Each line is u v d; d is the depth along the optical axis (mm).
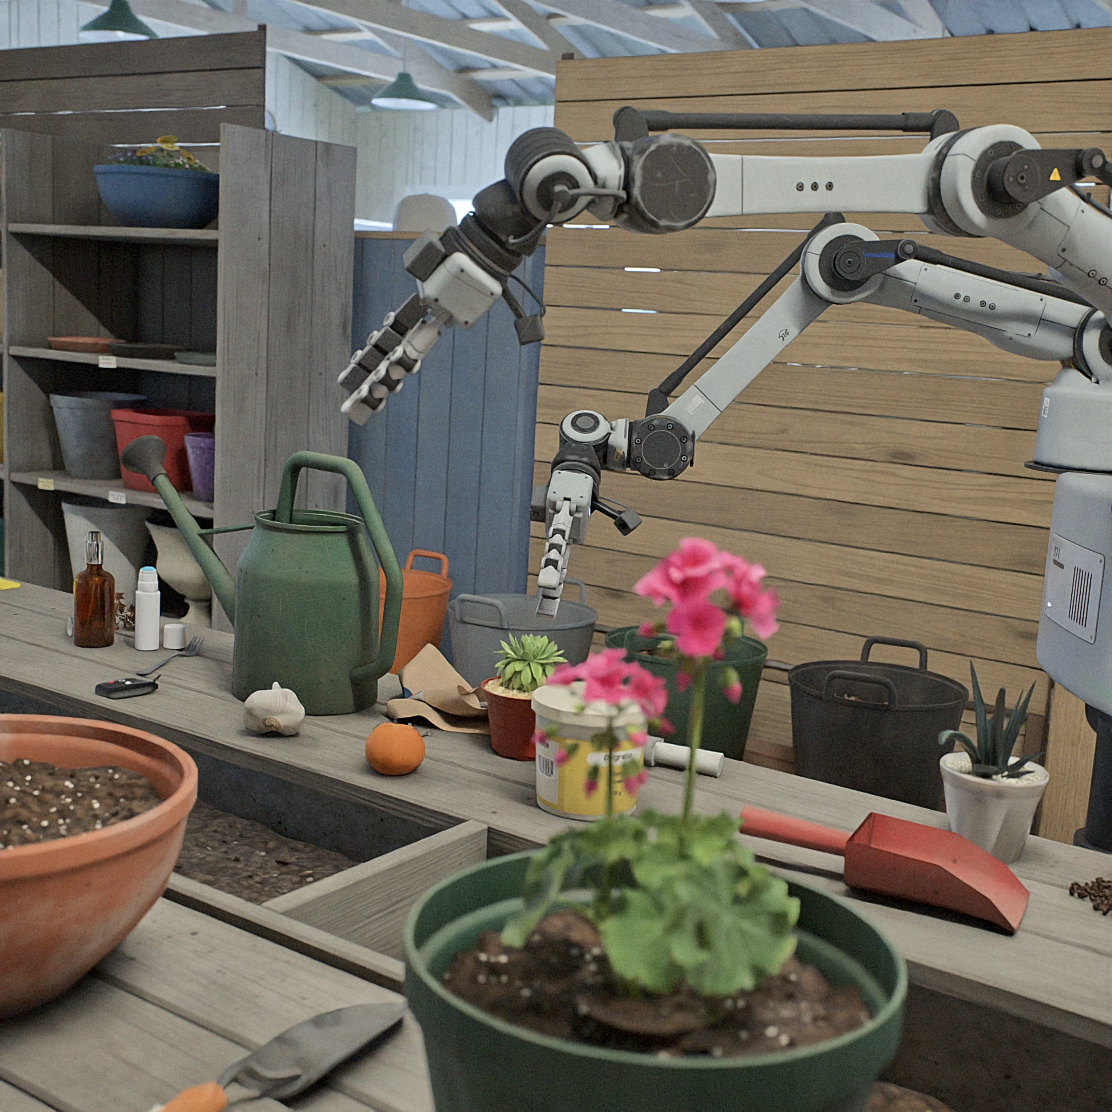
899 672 2949
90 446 3908
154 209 3657
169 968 1105
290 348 3624
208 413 3858
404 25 7960
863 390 3082
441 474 3774
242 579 1812
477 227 1246
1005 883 1339
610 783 703
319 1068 962
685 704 2903
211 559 1983
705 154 1252
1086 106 2769
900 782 2686
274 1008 1053
